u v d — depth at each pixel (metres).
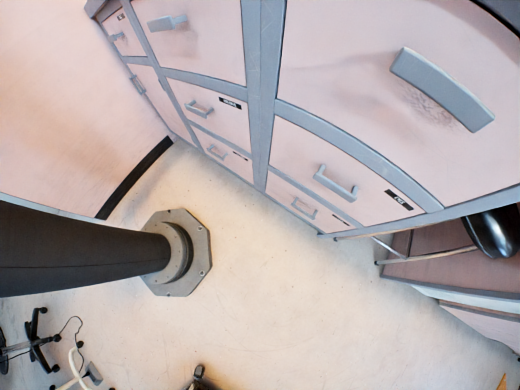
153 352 0.411
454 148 0.084
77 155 0.403
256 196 0.746
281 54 0.141
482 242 0.120
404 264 0.471
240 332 0.488
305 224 0.687
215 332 0.484
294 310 0.528
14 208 0.077
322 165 0.256
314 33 0.099
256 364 0.421
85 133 0.397
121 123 0.526
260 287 0.574
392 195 0.193
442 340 0.338
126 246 0.297
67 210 0.434
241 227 0.683
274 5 0.090
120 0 0.126
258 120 0.269
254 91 0.212
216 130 0.421
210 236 0.664
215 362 0.420
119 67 0.374
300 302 0.542
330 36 0.094
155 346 0.427
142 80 0.424
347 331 0.468
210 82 0.248
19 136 0.171
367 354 0.402
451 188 0.108
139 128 0.628
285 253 0.634
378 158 0.166
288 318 0.514
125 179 0.700
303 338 0.471
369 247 0.628
